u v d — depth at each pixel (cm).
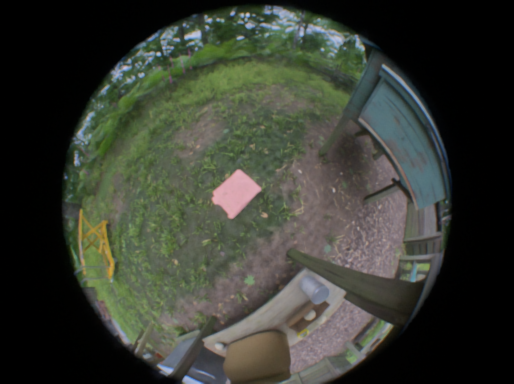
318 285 27.1
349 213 72.4
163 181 80.4
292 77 166.4
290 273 61.9
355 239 66.2
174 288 55.6
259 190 74.7
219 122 99.3
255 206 74.3
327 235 68.4
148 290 50.0
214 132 94.7
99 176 80.8
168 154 89.4
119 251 54.8
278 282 60.3
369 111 17.0
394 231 64.2
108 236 59.5
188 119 105.9
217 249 66.5
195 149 89.0
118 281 40.6
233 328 29.4
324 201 75.2
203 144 90.4
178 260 63.0
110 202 74.8
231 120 99.7
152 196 76.2
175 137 96.5
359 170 84.7
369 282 9.8
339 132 56.9
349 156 89.0
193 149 89.1
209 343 23.6
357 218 71.0
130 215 70.5
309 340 39.2
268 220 71.8
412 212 54.8
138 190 78.3
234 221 71.6
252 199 75.6
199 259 64.1
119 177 86.4
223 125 97.5
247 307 54.7
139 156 89.9
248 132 93.4
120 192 78.7
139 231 66.8
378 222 69.0
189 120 101.4
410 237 44.9
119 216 69.7
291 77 158.8
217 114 104.6
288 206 74.2
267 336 24.3
